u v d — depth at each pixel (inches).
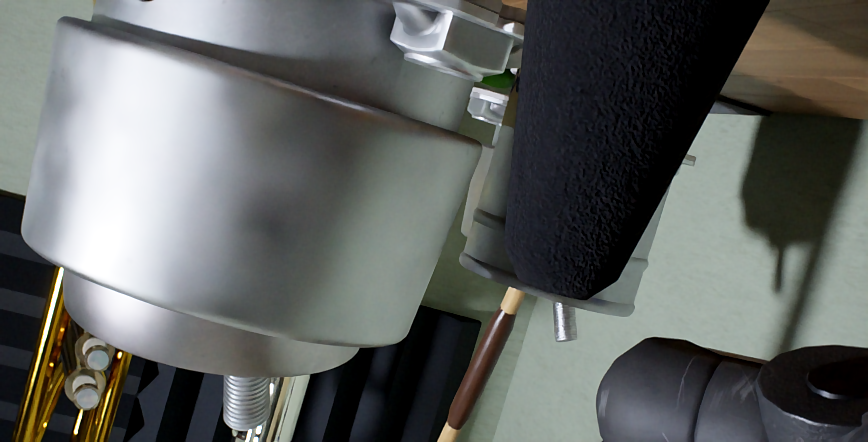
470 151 10.00
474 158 10.20
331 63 9.03
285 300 9.12
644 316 34.90
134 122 8.89
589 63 5.85
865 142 25.99
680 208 34.51
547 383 41.33
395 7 8.64
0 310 40.87
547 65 6.02
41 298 40.16
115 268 9.04
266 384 11.65
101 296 9.62
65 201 9.28
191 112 8.75
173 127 8.79
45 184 9.53
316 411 42.93
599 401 6.18
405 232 9.60
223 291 8.98
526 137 6.17
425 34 8.62
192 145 8.78
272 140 8.77
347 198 9.09
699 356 5.98
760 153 30.61
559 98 5.97
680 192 34.81
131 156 8.92
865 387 5.46
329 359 10.13
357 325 9.59
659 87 5.84
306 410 43.20
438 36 8.50
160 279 8.96
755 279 29.07
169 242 8.91
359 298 9.49
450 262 44.21
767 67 21.51
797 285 27.11
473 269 13.32
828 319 25.51
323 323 9.35
